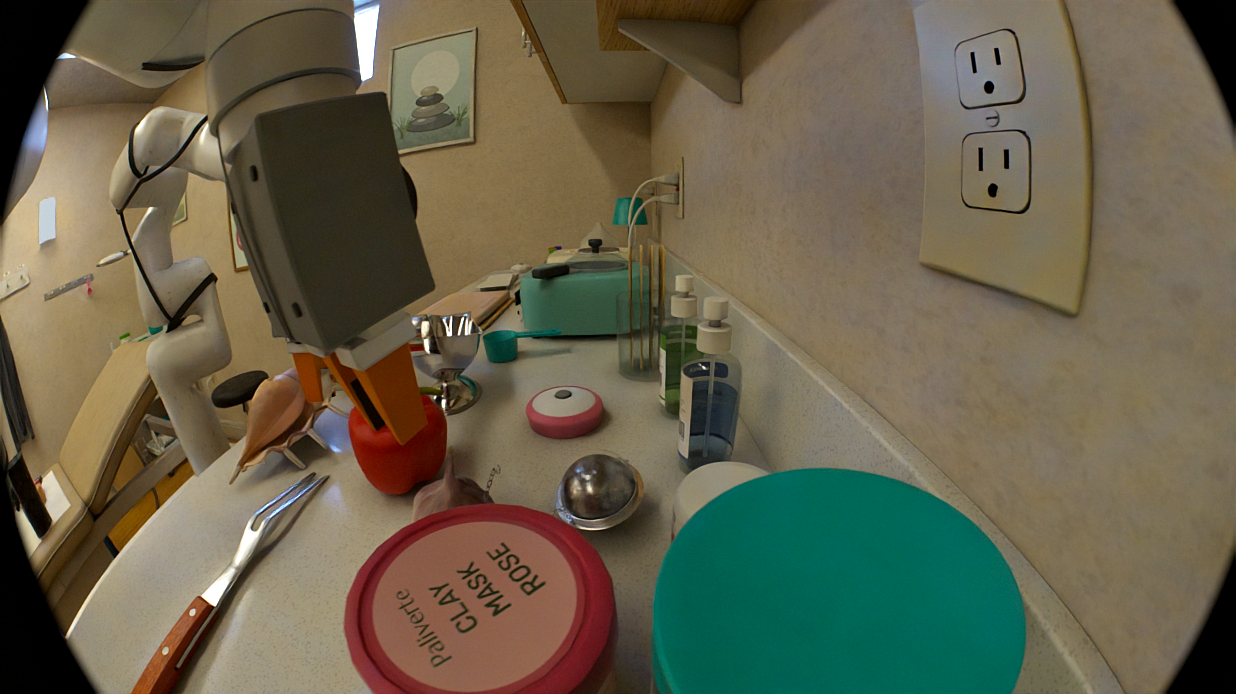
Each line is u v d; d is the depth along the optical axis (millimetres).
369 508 230
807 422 225
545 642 86
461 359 369
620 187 1287
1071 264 61
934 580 60
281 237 87
